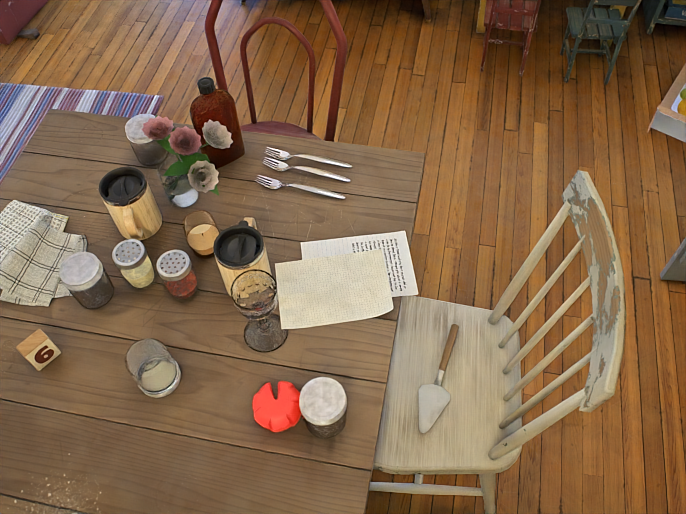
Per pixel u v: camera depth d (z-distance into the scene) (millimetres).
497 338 1467
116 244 1265
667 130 2447
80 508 981
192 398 1080
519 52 2724
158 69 2711
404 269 1217
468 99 2564
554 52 2720
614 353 918
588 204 1094
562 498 1690
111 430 1051
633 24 2823
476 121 2493
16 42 2846
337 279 1206
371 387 1085
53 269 1225
